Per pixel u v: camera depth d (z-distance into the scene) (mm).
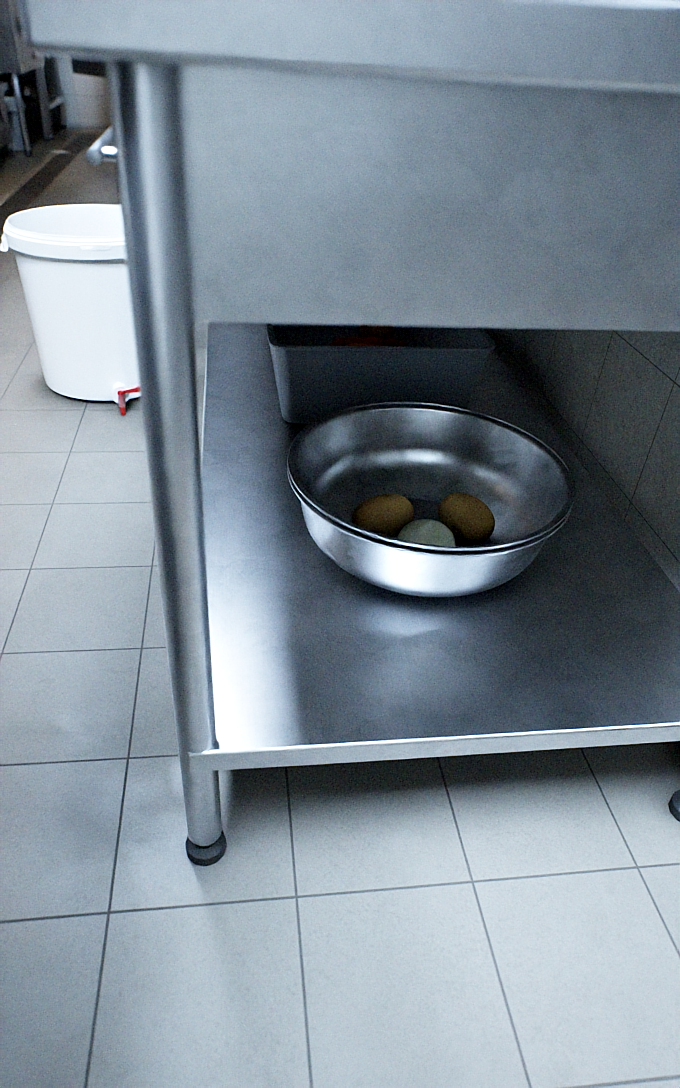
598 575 967
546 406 1418
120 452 1546
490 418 1039
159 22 341
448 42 359
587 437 1256
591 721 762
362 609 884
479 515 956
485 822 883
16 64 3920
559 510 859
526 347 1507
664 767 965
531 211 473
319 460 1007
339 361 1186
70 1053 667
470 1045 690
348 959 746
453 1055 683
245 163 437
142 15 339
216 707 749
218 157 433
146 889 793
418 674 803
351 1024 699
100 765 917
